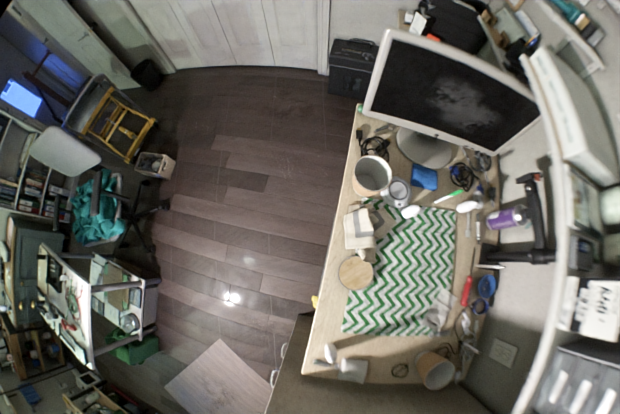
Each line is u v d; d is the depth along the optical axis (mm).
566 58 252
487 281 585
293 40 1274
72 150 637
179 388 1150
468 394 462
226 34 1220
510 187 597
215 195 1403
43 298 570
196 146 1468
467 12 541
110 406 872
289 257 1336
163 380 1157
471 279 569
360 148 663
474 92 381
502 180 647
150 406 1090
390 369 549
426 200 636
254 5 959
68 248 1326
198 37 1231
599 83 165
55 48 853
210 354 1217
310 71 1577
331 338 570
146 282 1129
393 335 566
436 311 574
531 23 334
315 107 1511
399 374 545
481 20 505
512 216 490
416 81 420
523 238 502
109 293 1040
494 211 630
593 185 213
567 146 204
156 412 1081
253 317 1272
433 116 513
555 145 227
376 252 608
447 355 550
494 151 548
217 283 1307
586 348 122
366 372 528
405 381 539
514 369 360
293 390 489
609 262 159
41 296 571
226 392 1163
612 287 95
